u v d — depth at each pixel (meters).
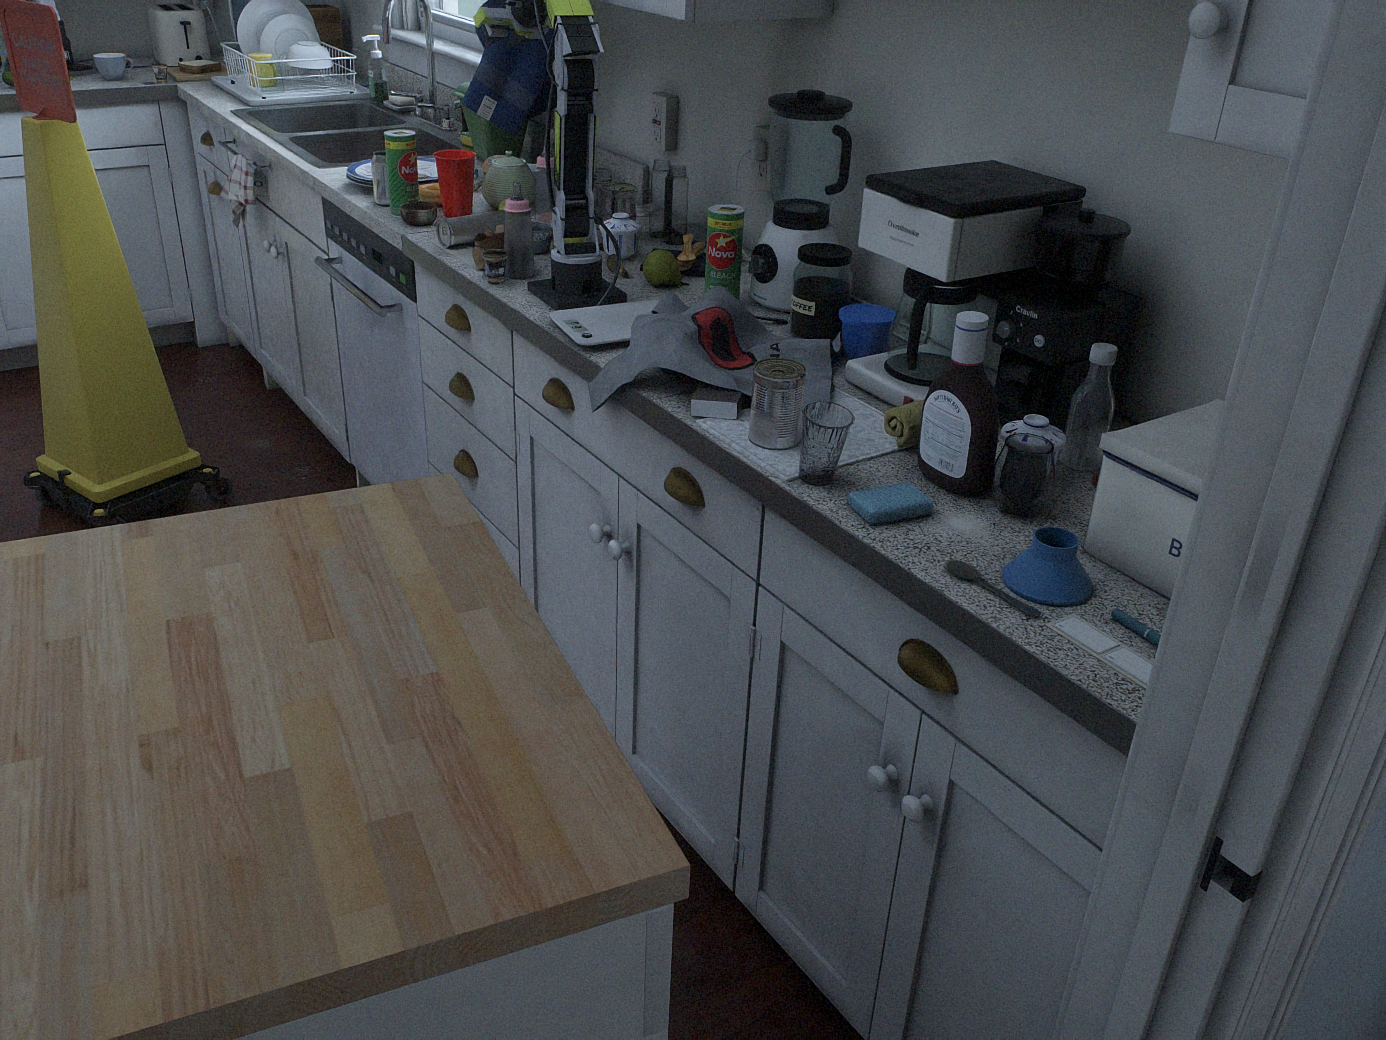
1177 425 1.470
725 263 2.215
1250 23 1.258
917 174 1.817
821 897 1.855
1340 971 1.220
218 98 3.840
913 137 2.131
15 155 3.888
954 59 2.011
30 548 1.396
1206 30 1.257
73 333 3.026
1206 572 0.932
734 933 2.136
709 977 2.050
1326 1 1.189
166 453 3.299
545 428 2.274
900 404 1.857
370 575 1.373
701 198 2.721
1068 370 1.742
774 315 2.239
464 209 2.719
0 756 1.084
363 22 4.173
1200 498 0.937
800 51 2.326
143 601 1.309
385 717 1.153
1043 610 1.389
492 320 2.361
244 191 3.458
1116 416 1.862
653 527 2.009
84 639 1.244
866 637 1.588
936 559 1.481
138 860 0.981
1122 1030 1.112
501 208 2.611
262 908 0.943
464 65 3.546
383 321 2.907
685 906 2.186
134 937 0.913
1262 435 0.865
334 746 1.113
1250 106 1.271
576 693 1.197
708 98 2.609
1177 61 1.678
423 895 0.960
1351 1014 1.315
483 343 2.425
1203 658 0.953
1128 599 1.417
